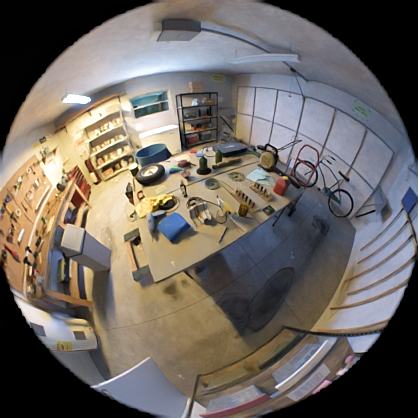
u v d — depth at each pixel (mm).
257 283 1261
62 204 1099
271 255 1481
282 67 1011
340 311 493
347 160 1326
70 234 827
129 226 1837
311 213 1897
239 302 1131
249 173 1423
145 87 1951
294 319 855
